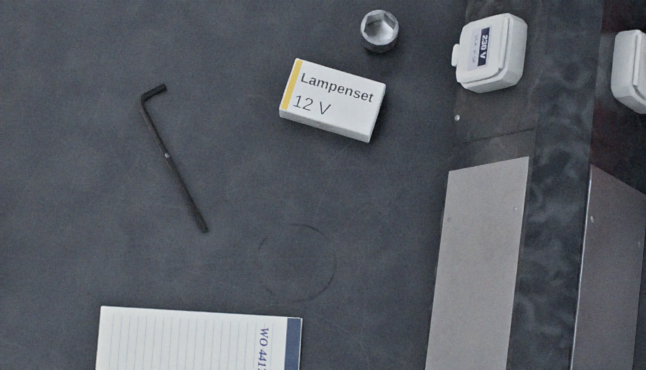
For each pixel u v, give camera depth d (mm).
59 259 1889
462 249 1856
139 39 1949
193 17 1955
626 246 1857
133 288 1881
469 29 1893
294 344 1858
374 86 1904
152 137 1922
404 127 1924
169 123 1925
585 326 1783
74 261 1888
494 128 1867
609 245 1829
